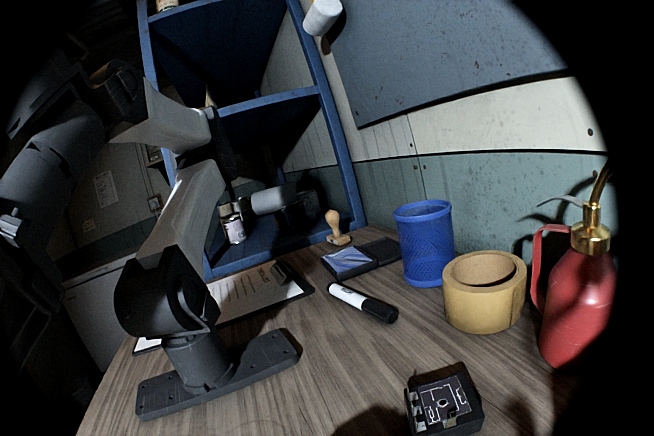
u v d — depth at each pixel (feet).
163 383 0.904
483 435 0.426
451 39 0.806
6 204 0.281
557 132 0.587
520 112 0.714
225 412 0.759
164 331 0.715
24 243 0.281
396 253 1.583
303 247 2.401
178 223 0.914
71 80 0.445
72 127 0.427
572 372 0.415
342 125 2.280
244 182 7.730
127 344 1.350
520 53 0.549
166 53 2.399
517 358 0.584
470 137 1.031
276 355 0.957
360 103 1.753
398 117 1.500
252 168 7.705
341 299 1.270
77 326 5.333
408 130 1.461
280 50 3.035
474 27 0.665
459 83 0.897
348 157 2.333
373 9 1.133
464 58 0.801
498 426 0.425
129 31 3.830
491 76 0.725
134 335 0.729
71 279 5.124
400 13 0.978
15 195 0.299
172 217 0.946
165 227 0.908
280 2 2.100
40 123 5.201
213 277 2.264
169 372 0.972
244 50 3.105
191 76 3.358
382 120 1.677
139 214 7.165
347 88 1.831
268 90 4.435
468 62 0.794
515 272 0.779
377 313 1.018
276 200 4.021
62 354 4.514
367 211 2.422
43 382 3.401
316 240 2.415
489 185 1.023
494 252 0.905
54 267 0.399
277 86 3.797
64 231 6.232
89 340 5.475
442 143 1.231
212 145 1.369
